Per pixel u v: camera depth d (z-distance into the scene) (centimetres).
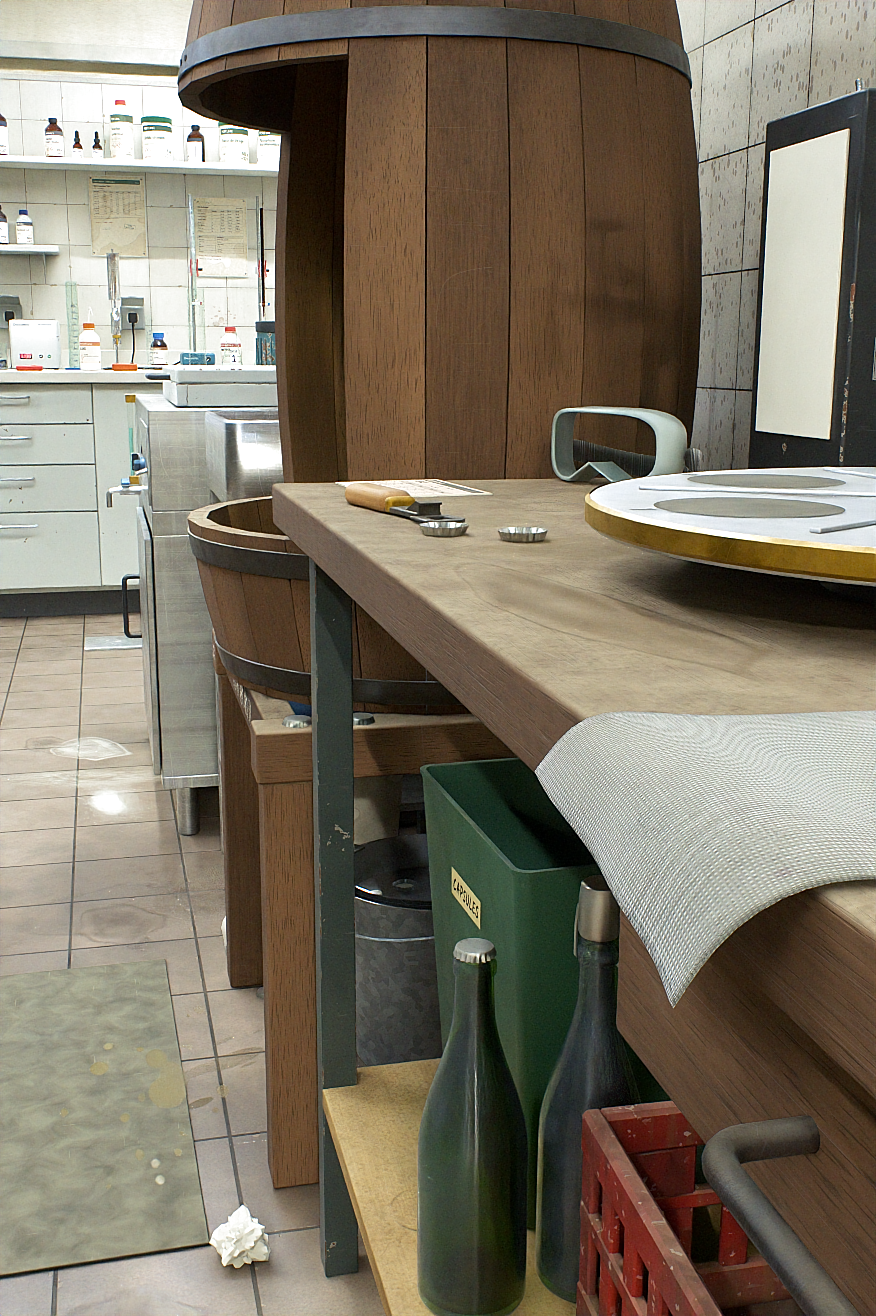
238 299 558.5
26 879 256.4
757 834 34.6
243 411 254.7
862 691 51.1
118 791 307.9
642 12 147.9
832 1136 37.1
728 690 51.2
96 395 492.2
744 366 180.2
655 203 149.8
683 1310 83.1
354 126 139.4
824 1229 37.8
